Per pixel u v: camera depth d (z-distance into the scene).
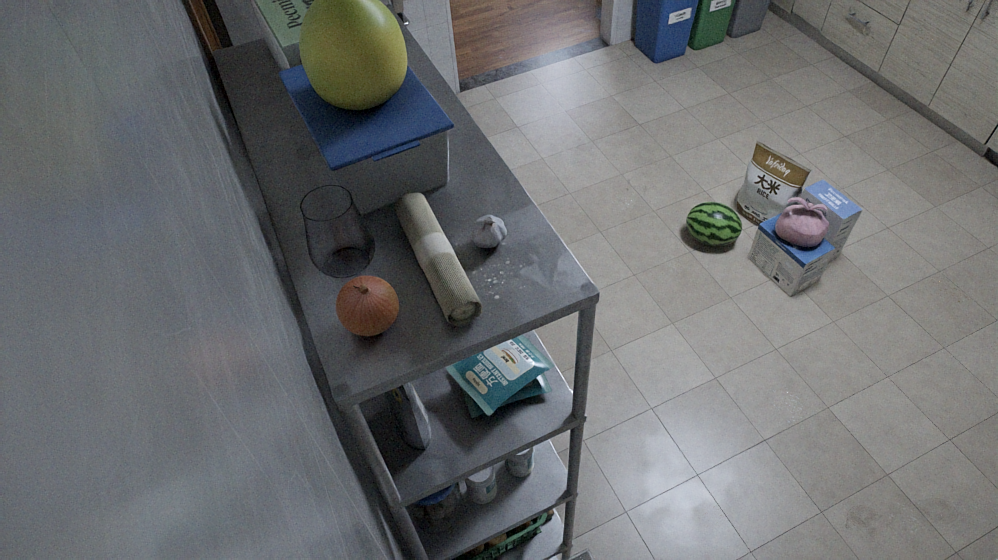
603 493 2.347
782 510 2.287
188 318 0.290
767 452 2.421
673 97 3.772
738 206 3.164
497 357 1.198
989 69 3.119
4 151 0.166
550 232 0.982
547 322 0.904
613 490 2.352
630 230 3.137
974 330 2.719
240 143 1.295
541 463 1.517
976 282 2.873
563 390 1.224
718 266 2.980
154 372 0.214
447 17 3.494
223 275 0.434
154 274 0.262
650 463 2.410
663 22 3.761
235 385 0.332
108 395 0.170
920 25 3.351
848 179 3.302
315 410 0.680
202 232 0.419
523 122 3.677
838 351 2.679
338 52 0.887
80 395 0.154
